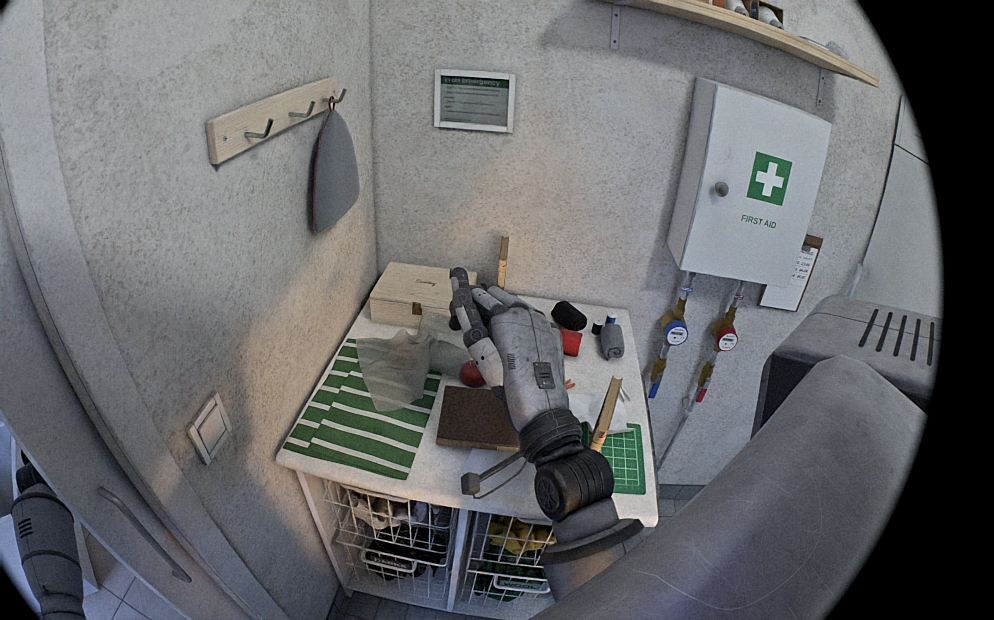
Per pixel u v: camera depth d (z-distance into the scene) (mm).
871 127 736
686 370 1289
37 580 388
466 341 663
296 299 865
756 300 1110
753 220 863
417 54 1008
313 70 775
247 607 705
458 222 1218
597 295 1233
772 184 806
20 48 211
